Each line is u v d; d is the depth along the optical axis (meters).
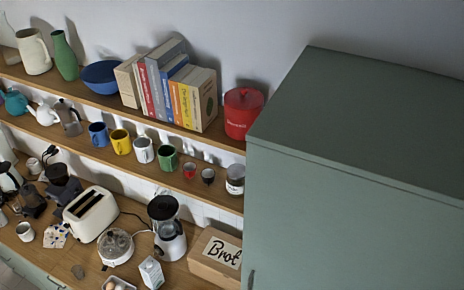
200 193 1.364
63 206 1.888
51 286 2.054
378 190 0.610
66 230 1.861
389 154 0.625
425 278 0.707
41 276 1.992
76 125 1.594
